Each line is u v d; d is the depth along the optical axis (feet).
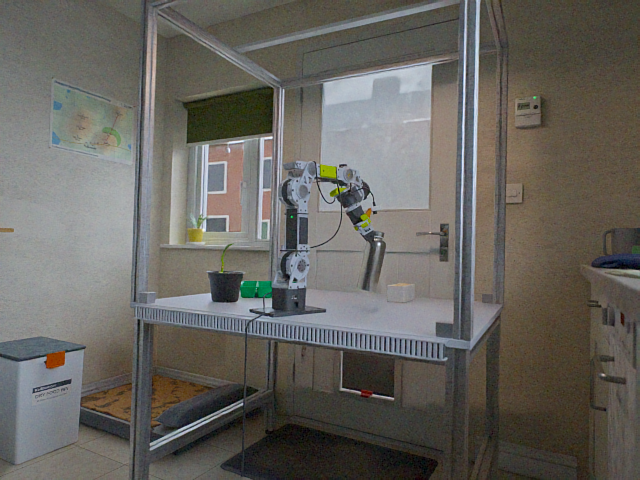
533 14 6.245
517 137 6.297
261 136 8.891
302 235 4.426
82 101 8.134
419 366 6.910
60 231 7.813
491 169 6.453
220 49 6.004
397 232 7.118
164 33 9.631
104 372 8.608
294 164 4.400
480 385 6.434
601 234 5.769
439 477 5.964
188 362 9.241
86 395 8.223
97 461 6.150
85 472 5.847
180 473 5.886
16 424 5.981
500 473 6.117
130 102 9.043
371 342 3.478
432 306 5.245
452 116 6.750
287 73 8.254
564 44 6.045
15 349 6.409
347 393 7.435
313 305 5.041
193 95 9.439
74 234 8.039
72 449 6.487
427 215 6.890
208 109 9.638
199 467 6.059
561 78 6.050
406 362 7.013
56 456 6.262
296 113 8.129
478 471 4.697
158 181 9.699
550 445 5.977
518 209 6.261
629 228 5.221
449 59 6.147
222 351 8.805
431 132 6.906
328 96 7.873
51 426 6.376
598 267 4.417
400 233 7.093
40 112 7.486
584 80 5.917
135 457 4.842
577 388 5.846
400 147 7.192
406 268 7.060
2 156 6.986
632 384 2.455
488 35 6.532
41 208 7.522
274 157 7.372
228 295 5.097
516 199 6.251
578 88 5.948
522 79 6.288
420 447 6.810
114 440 6.821
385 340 3.436
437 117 6.861
